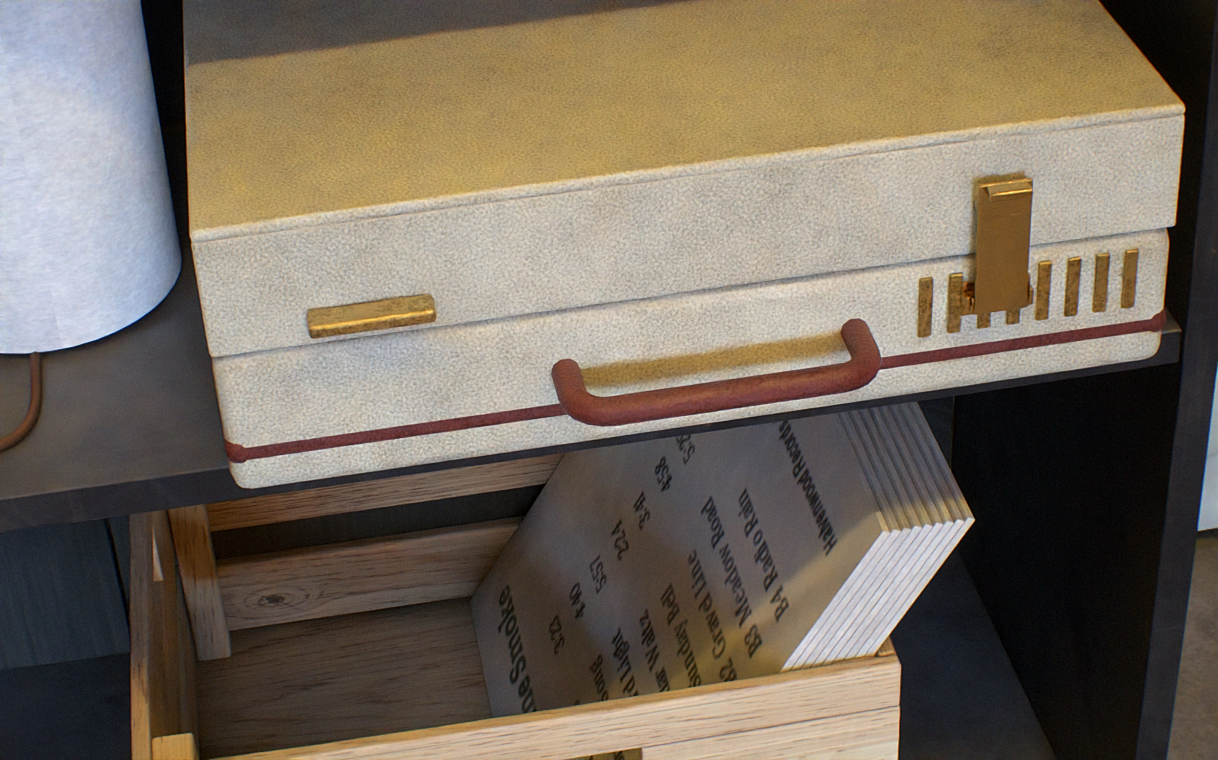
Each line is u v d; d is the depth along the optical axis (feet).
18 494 3.126
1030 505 4.203
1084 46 3.130
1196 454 3.428
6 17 3.099
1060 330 3.144
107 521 4.550
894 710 3.545
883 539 3.404
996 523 4.448
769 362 3.089
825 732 3.545
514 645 4.387
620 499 4.206
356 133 3.023
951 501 3.446
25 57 3.140
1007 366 3.162
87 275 3.353
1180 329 3.314
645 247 2.959
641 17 3.266
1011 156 2.978
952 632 4.544
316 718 4.394
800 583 3.550
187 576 4.424
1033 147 2.976
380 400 3.016
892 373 3.134
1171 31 3.187
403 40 3.246
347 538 4.558
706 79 3.097
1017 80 3.055
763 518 3.722
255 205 2.880
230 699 4.449
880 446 3.568
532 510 4.533
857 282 3.047
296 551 4.536
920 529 3.406
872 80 3.073
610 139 2.972
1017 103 3.001
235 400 2.978
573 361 3.030
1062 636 4.104
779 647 3.537
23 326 3.365
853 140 2.938
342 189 2.901
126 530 4.457
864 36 3.183
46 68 3.163
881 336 3.097
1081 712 4.044
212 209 2.878
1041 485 4.118
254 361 2.956
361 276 2.910
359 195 2.886
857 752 3.581
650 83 3.096
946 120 2.971
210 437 3.215
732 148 2.936
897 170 2.960
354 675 4.492
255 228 2.847
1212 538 5.116
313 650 4.559
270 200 2.888
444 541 4.565
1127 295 3.123
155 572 4.066
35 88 3.170
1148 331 3.172
